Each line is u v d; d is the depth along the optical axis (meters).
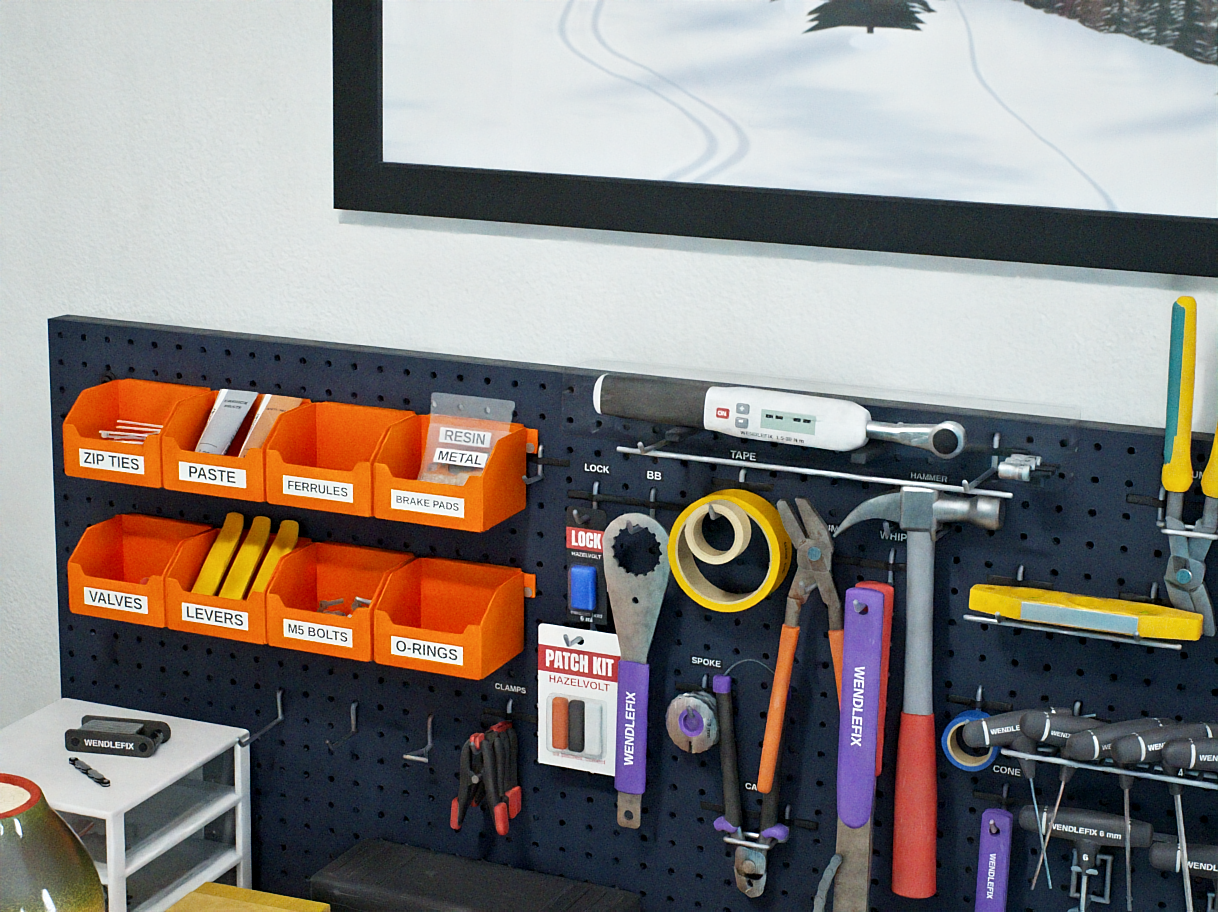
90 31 1.957
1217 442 1.587
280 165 1.909
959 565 1.709
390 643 1.821
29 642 2.126
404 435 1.833
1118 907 1.715
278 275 1.932
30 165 2.012
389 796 1.963
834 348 1.745
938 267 1.698
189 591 1.932
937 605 1.723
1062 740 1.636
